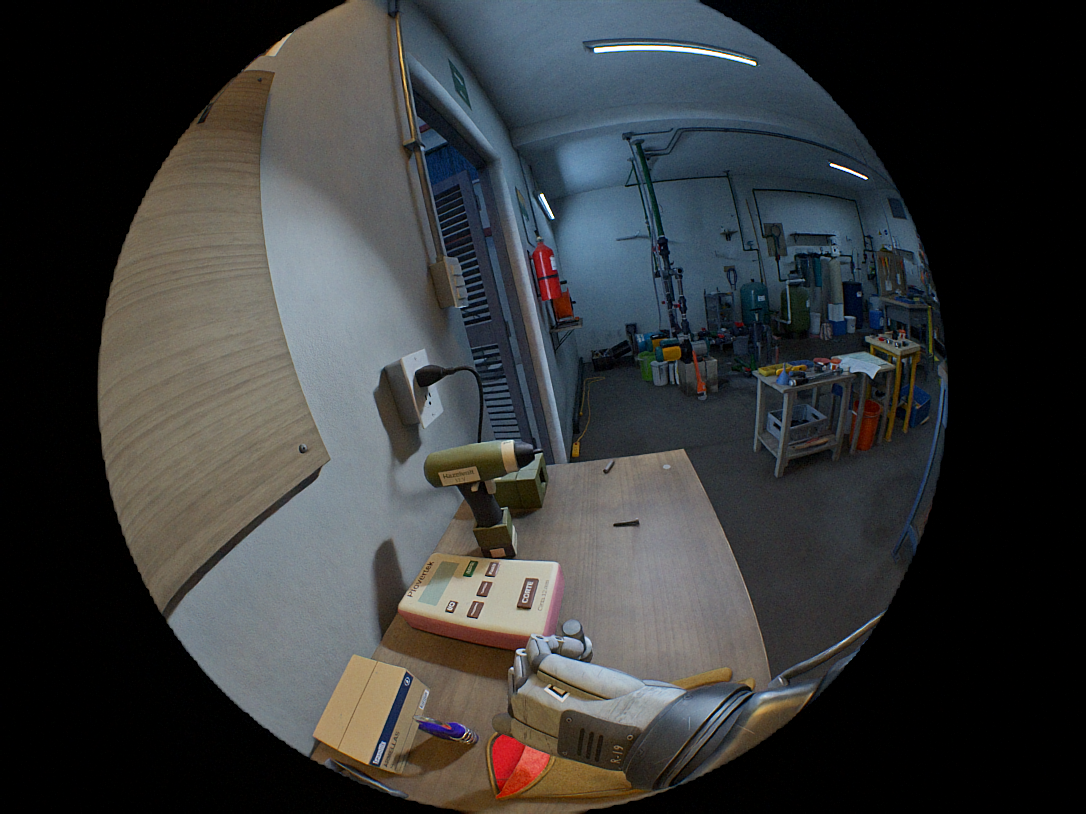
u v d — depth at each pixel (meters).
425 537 0.472
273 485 0.228
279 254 0.270
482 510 0.389
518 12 0.702
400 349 0.495
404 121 0.539
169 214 0.107
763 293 3.493
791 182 3.133
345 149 0.364
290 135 0.249
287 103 0.220
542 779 0.103
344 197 0.374
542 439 2.028
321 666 0.208
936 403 0.783
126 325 0.083
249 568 0.185
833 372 1.139
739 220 3.669
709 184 3.597
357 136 0.388
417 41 0.565
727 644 0.198
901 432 1.028
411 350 0.527
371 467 0.388
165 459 0.123
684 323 2.668
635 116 1.782
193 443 0.154
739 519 1.229
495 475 0.368
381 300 0.458
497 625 0.260
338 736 0.110
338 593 0.278
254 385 0.225
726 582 0.271
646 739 0.054
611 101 1.705
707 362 2.617
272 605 0.192
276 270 0.267
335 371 0.351
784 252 3.604
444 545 0.461
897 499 0.686
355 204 0.400
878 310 2.846
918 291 1.518
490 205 1.601
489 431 0.826
